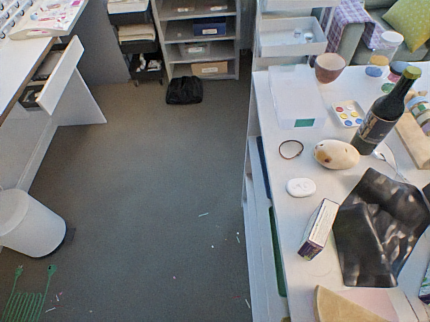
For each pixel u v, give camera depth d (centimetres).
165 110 199.1
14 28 131.9
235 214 145.5
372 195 47.2
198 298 121.9
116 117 198.4
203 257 132.9
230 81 214.1
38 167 174.6
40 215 124.0
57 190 163.0
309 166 54.0
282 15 180.3
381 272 38.7
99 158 175.9
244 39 233.7
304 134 59.1
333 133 58.7
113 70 210.9
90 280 129.8
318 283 41.0
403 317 37.5
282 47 156.3
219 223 143.1
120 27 188.4
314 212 44.8
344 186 50.7
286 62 200.8
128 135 186.5
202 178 160.9
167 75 224.9
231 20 197.1
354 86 67.4
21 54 121.8
